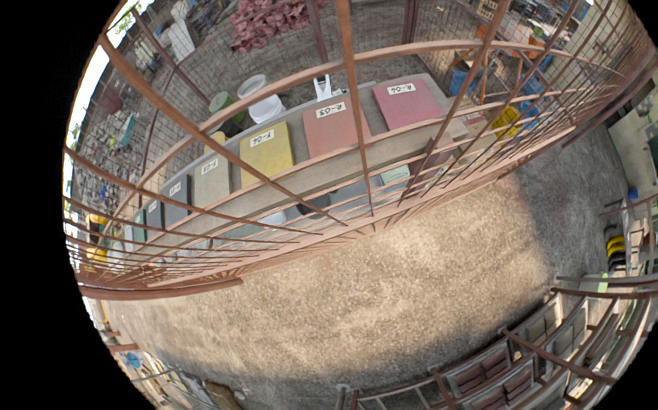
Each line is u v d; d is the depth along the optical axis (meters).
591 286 1.016
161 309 1.144
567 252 1.384
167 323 1.089
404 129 0.144
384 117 0.305
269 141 0.296
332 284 1.412
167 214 0.259
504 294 1.332
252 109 1.532
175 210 0.262
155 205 0.264
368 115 0.322
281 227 0.282
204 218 0.272
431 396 1.033
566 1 2.845
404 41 1.982
